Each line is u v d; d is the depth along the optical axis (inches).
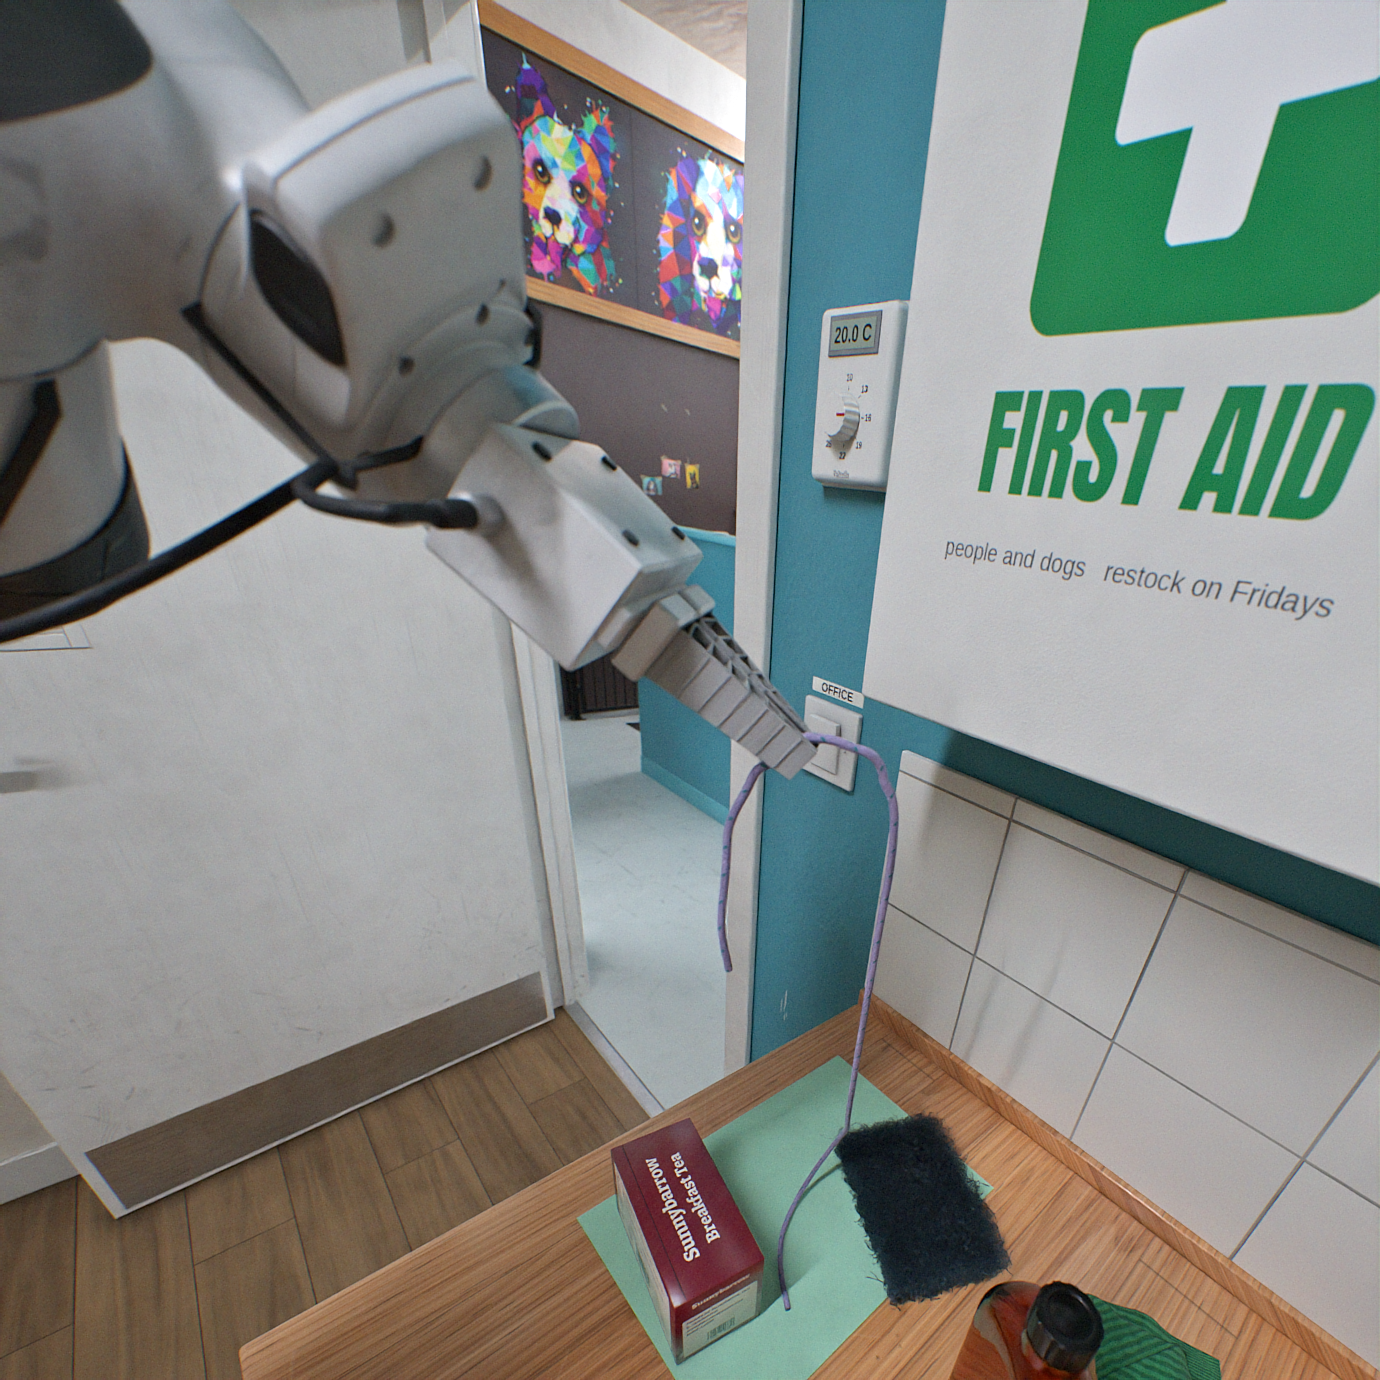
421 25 39.41
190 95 6.48
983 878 24.02
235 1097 54.84
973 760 23.37
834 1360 18.05
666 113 132.51
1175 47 10.02
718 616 109.28
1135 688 13.14
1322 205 9.36
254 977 52.25
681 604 9.46
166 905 46.36
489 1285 18.72
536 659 59.73
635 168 133.59
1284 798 11.80
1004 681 15.23
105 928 44.49
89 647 38.80
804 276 22.76
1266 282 10.02
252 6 33.87
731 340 159.93
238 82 6.81
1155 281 11.02
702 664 9.54
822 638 27.14
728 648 10.36
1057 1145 24.67
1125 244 11.17
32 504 7.26
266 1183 56.24
